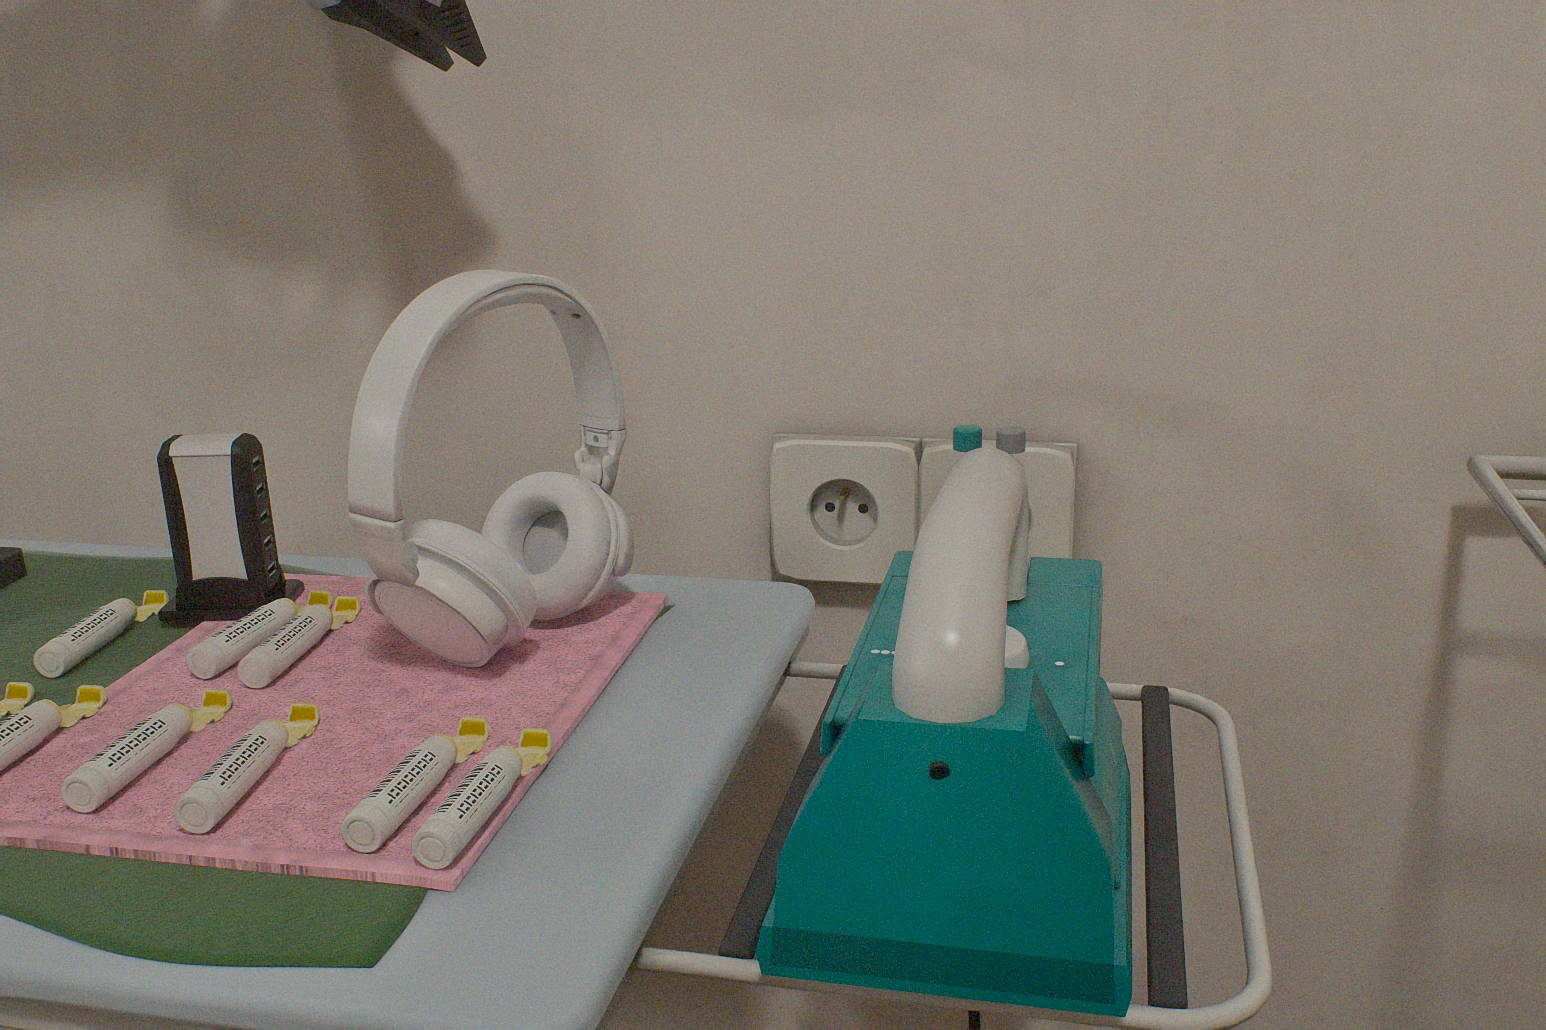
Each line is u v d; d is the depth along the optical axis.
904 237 0.779
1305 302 0.743
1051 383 0.786
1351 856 0.831
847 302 0.798
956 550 0.441
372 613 0.738
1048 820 0.424
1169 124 0.731
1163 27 0.718
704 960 0.490
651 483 0.858
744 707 0.636
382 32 0.738
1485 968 0.833
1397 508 0.764
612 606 0.737
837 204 0.782
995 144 0.754
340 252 0.858
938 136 0.759
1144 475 0.790
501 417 0.868
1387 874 0.829
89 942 0.481
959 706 0.422
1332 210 0.727
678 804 0.556
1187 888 0.860
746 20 0.763
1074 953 0.436
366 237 0.851
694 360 0.828
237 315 0.887
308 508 0.918
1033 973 0.441
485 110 0.811
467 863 0.514
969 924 0.441
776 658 0.686
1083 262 0.762
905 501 0.810
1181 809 0.846
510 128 0.811
